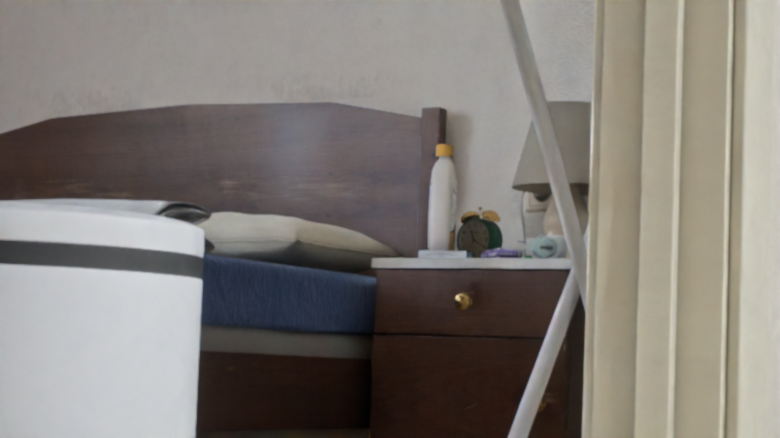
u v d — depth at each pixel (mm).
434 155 3546
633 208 1214
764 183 1220
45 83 4218
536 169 3206
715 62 1193
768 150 1229
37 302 1064
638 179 1214
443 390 3121
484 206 3532
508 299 3070
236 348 2954
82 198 4054
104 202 2978
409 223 3570
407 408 3156
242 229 3256
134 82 4067
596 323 1219
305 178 3721
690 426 1174
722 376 1168
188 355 1157
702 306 1179
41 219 1069
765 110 1224
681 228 1193
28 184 4150
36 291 1065
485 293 3096
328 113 3707
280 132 3770
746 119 1186
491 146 3539
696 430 1172
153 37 4051
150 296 1112
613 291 1215
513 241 3488
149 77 4044
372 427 3192
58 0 4225
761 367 1208
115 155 4014
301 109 3746
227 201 3826
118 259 1093
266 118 3794
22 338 1060
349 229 3647
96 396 1078
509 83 3532
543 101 1799
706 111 1193
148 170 3956
